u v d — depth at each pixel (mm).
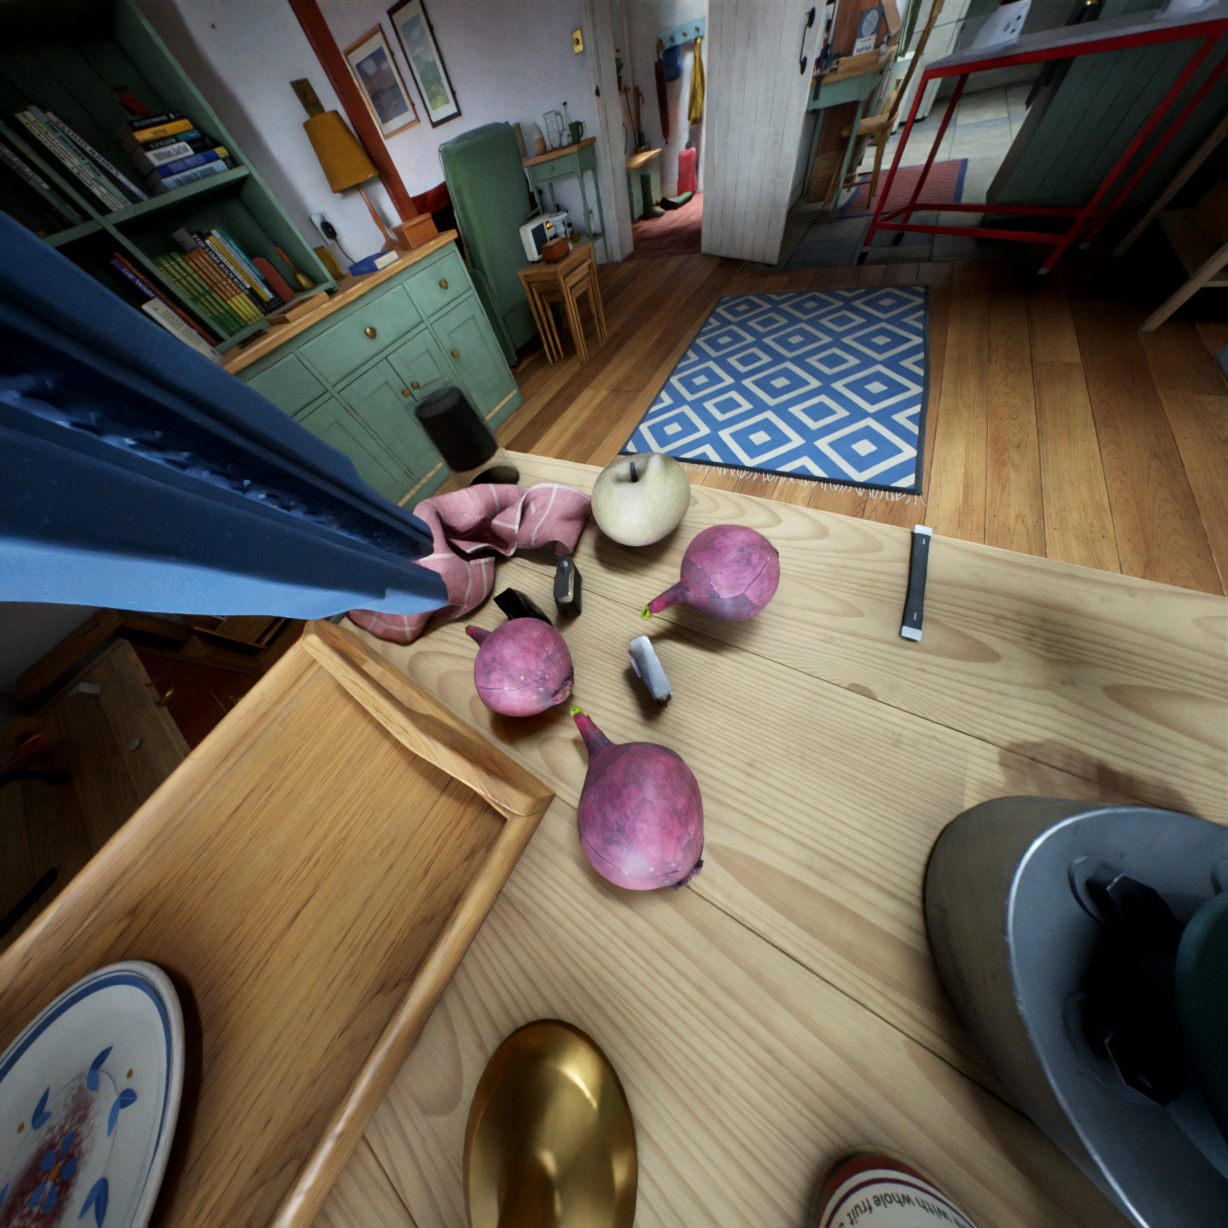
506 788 174
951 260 1888
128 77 846
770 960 152
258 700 266
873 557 245
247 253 1140
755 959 154
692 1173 126
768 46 1691
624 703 230
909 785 174
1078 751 165
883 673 204
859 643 216
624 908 174
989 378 1329
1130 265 1523
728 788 192
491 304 1908
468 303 1532
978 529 1009
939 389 1356
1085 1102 91
